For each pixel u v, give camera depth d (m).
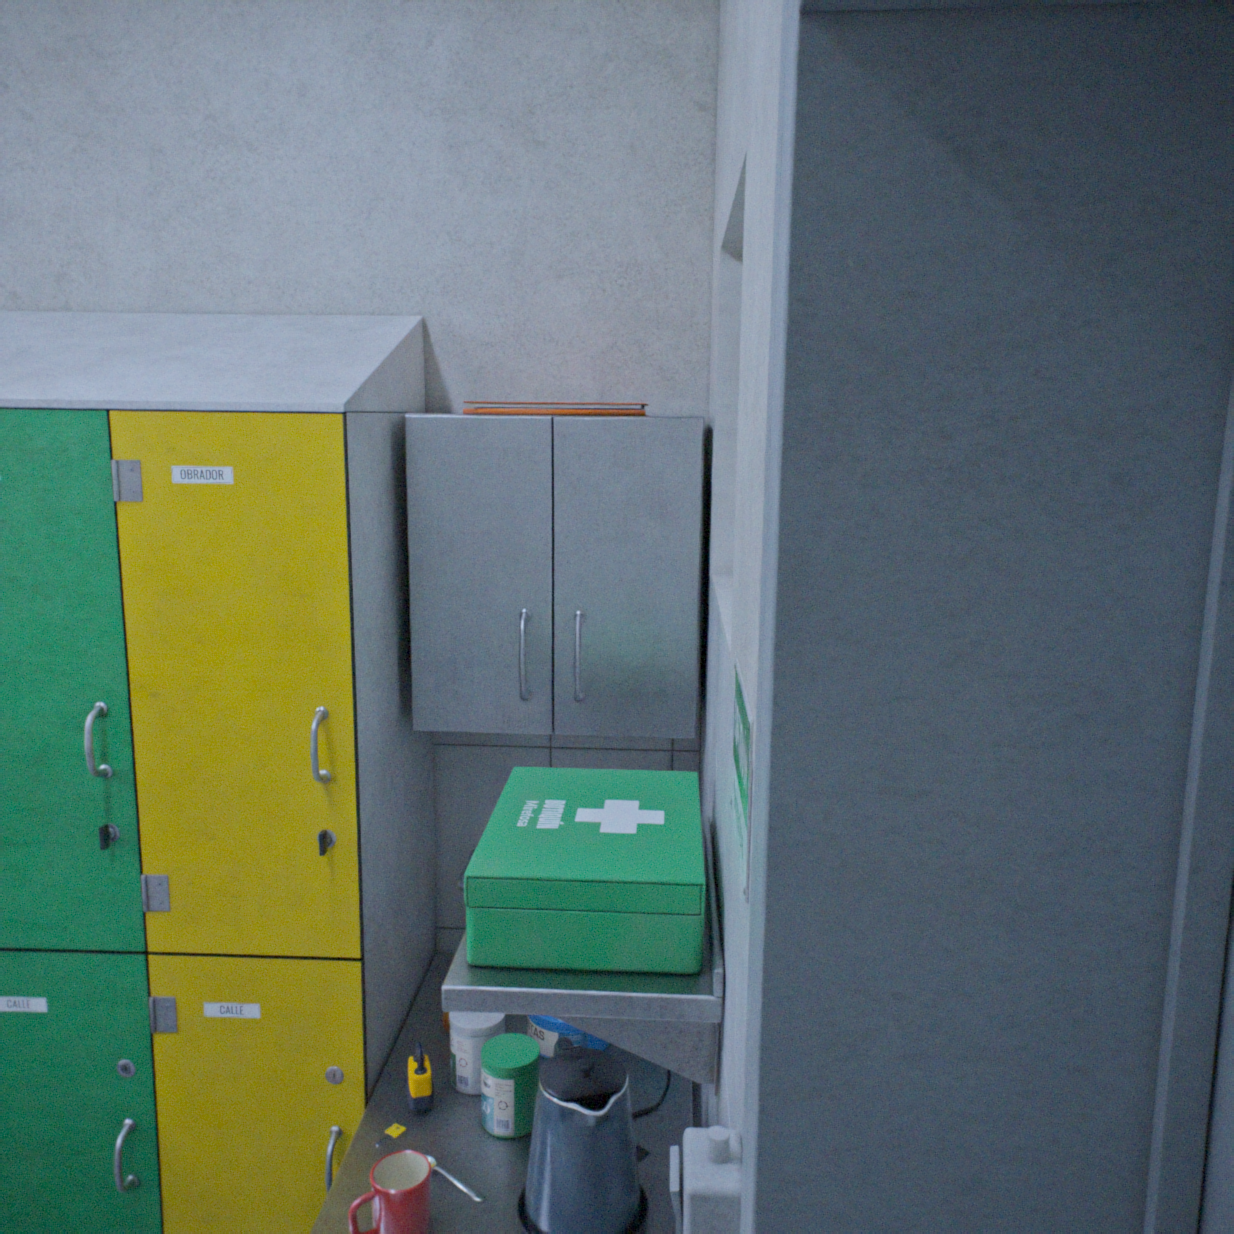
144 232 2.017
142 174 1.999
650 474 1.762
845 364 0.583
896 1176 0.667
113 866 1.686
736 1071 0.932
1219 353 0.571
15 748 1.660
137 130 1.985
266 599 1.595
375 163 1.970
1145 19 0.546
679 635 1.807
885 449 0.590
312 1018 1.712
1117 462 0.584
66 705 1.643
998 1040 0.648
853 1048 0.654
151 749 1.648
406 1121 1.679
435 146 1.959
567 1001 1.130
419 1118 1.686
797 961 0.646
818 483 0.596
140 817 1.669
